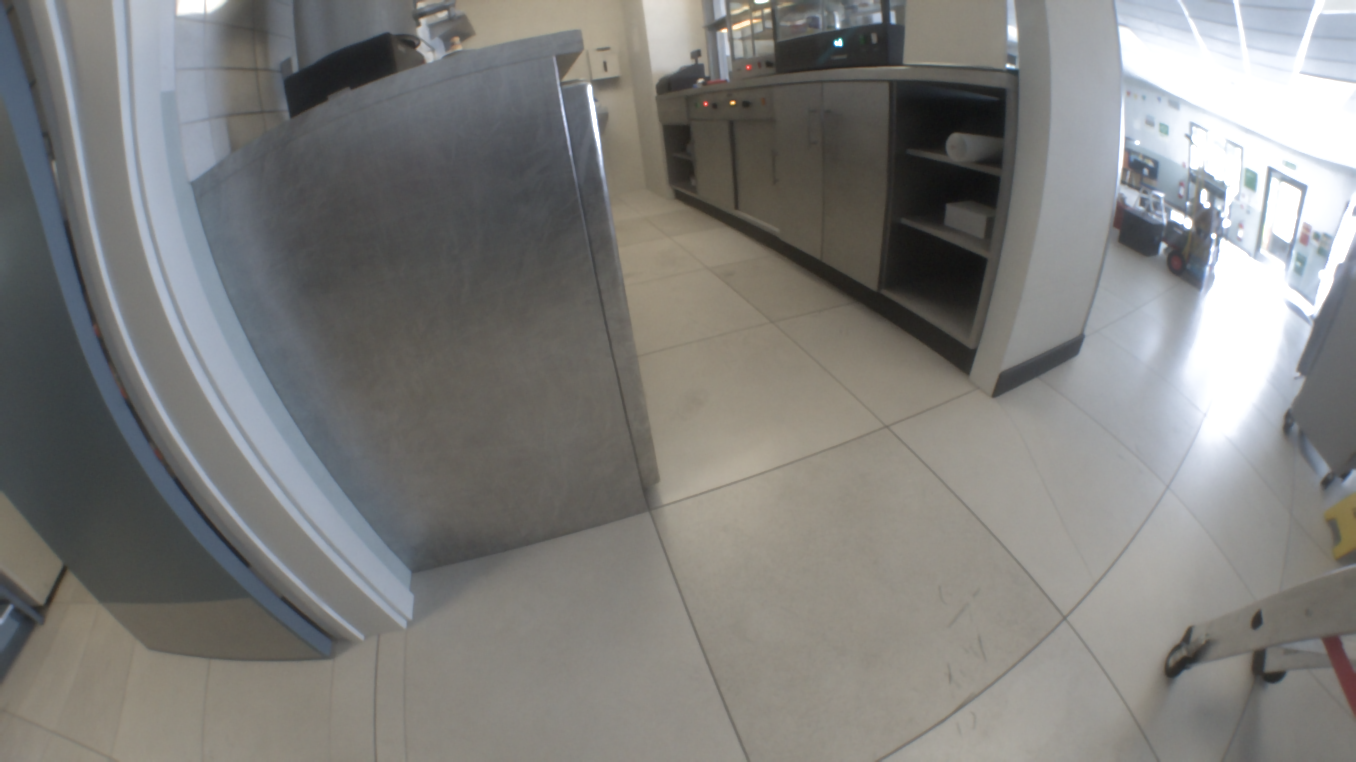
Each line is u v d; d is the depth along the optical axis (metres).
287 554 0.551
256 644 0.575
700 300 1.835
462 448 0.732
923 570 0.745
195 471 0.404
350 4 0.390
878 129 1.177
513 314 0.636
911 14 0.850
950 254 1.474
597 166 0.584
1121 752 0.278
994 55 0.677
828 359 1.377
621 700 0.627
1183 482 0.674
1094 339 1.291
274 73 0.511
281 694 0.560
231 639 0.547
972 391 1.156
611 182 4.069
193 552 0.421
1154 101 3.949
